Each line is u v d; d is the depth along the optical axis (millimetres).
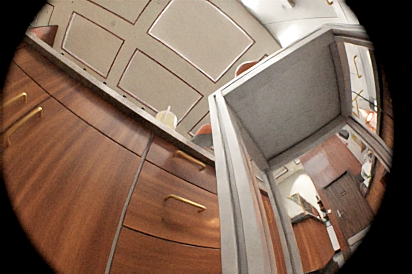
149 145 558
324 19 948
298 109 384
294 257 226
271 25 2340
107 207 289
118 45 3217
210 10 2719
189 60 3532
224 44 3238
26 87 255
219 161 193
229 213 128
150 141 576
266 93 364
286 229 299
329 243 1470
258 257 80
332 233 2189
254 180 165
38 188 184
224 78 3639
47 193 196
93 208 261
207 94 3931
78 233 197
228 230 115
